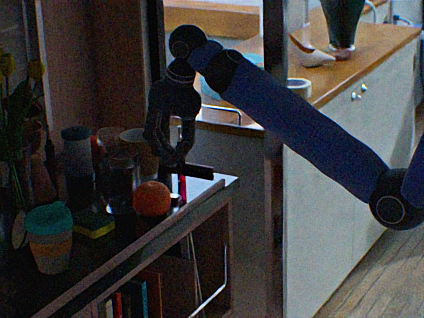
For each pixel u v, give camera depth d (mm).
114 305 2004
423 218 1669
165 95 1828
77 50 2398
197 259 2333
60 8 2304
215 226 2267
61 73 2353
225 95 1764
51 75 2317
